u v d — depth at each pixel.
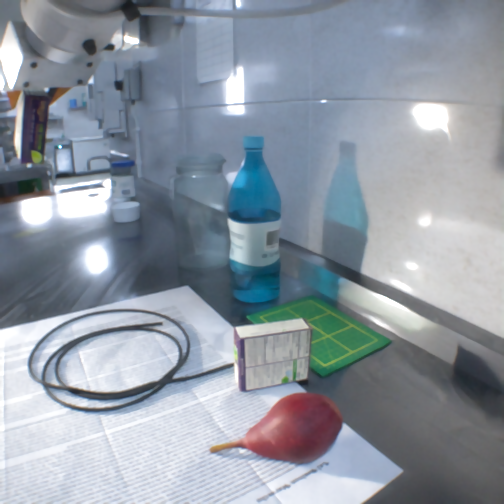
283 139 0.741
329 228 0.677
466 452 0.317
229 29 0.819
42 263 0.809
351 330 0.546
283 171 0.762
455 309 0.480
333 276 0.639
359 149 0.580
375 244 0.590
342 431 0.362
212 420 0.382
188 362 0.480
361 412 0.388
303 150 0.696
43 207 1.366
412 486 0.289
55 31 0.253
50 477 0.293
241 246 0.606
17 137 0.366
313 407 0.311
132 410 0.391
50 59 0.286
